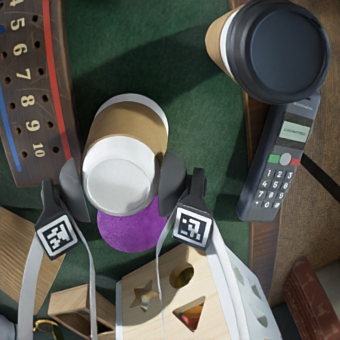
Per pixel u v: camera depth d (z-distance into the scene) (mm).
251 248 342
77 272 325
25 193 260
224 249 113
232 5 200
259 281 386
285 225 1351
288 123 231
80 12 187
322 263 1629
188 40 212
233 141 263
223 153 267
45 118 209
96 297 338
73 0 180
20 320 75
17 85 191
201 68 225
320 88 1003
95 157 138
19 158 222
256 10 111
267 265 368
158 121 194
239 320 89
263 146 251
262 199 270
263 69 127
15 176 230
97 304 330
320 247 1521
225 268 112
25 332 74
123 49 209
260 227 325
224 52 140
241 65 126
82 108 228
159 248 122
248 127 258
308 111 229
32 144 218
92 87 220
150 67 219
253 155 273
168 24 203
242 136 261
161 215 153
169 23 203
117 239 226
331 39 897
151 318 253
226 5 199
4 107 197
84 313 330
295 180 1214
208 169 274
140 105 194
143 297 344
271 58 124
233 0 197
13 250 209
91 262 109
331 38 895
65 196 139
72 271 323
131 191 148
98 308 326
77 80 215
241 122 254
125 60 214
